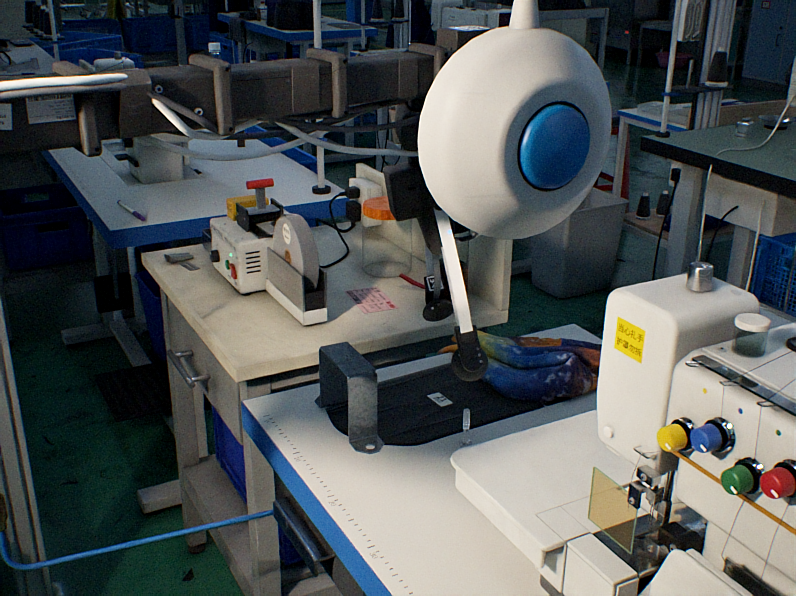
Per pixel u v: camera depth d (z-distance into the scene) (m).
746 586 0.723
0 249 3.285
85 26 8.207
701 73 2.832
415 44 0.817
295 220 1.514
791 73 2.583
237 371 1.391
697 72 2.793
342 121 0.823
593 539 0.806
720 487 0.670
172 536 1.269
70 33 7.086
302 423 1.161
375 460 1.084
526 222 0.344
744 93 7.712
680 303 0.691
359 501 1.008
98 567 2.062
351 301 1.632
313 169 3.459
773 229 2.516
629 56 9.182
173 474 2.406
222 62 0.680
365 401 1.106
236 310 1.590
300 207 2.042
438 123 0.325
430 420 1.168
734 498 0.659
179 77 0.670
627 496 0.722
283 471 1.103
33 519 1.701
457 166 0.326
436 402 1.211
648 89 7.850
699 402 0.666
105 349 3.090
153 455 2.489
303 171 2.298
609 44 9.352
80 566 2.064
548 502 0.856
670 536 0.764
